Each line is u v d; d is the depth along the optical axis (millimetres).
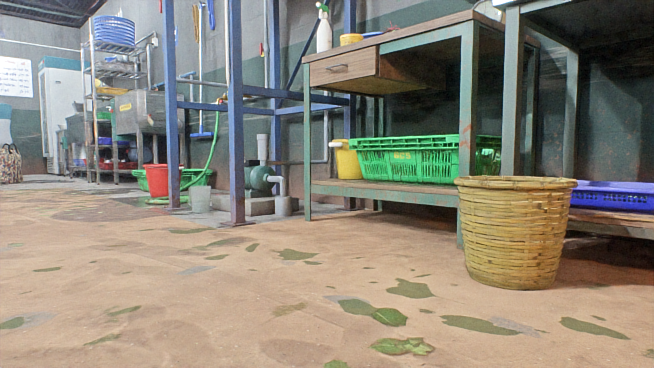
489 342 693
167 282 1009
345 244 1459
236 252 1341
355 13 2302
